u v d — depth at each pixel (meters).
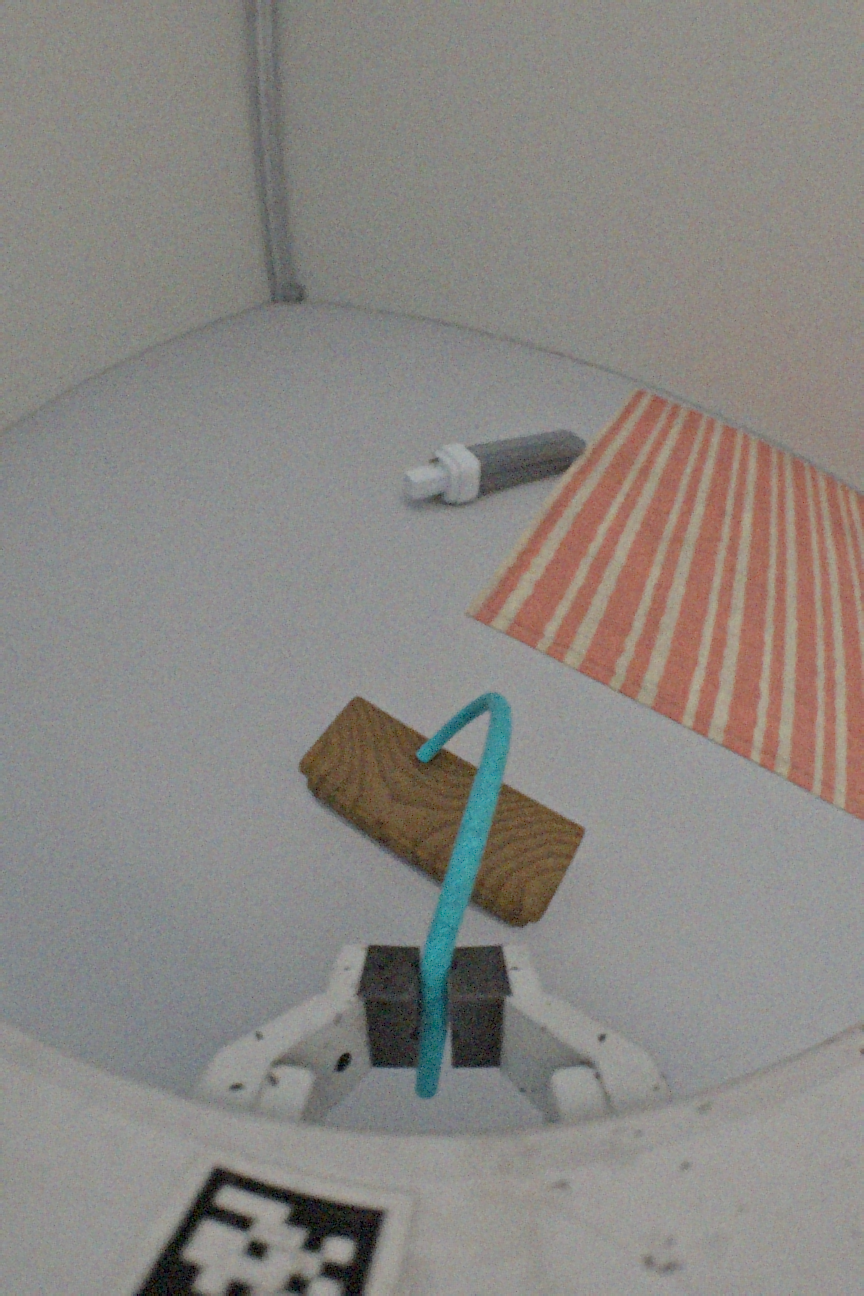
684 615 0.252
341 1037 0.051
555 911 0.158
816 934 0.139
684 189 0.294
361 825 0.164
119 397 0.447
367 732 0.166
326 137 0.432
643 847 0.173
